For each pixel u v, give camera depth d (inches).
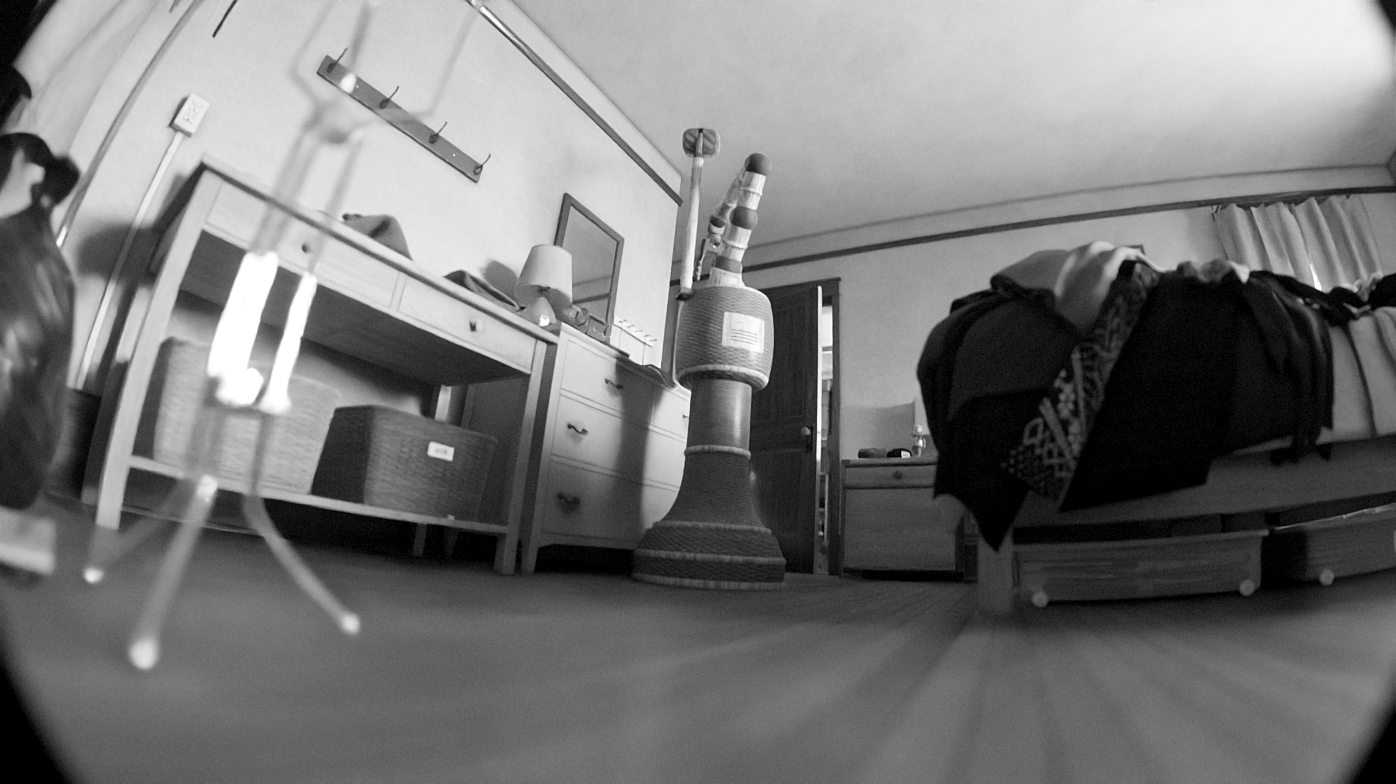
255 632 15.44
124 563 18.88
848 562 122.96
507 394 79.41
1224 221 112.51
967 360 46.89
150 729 6.49
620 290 123.44
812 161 141.84
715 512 74.51
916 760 11.42
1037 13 89.12
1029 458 41.01
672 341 188.90
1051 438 41.09
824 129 129.85
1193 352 37.57
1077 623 35.06
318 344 64.21
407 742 10.00
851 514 126.16
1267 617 25.42
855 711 15.94
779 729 14.06
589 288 113.30
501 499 73.73
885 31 100.11
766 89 119.00
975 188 144.57
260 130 56.96
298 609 21.03
